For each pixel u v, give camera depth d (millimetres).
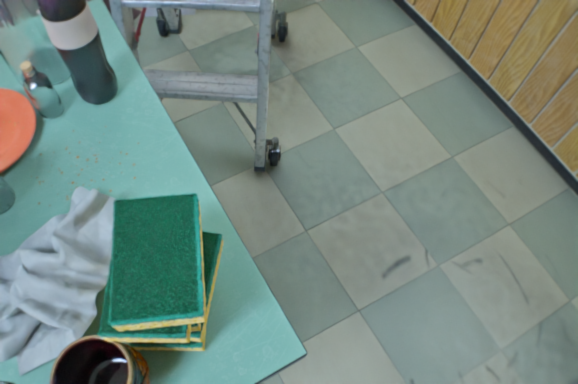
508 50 1407
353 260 1387
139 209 437
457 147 1571
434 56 1753
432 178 1516
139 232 426
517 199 1488
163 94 1285
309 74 1701
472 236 1427
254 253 1391
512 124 1620
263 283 573
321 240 1413
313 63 1724
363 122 1610
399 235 1425
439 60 1744
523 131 1590
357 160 1541
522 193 1498
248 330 548
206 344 540
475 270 1379
